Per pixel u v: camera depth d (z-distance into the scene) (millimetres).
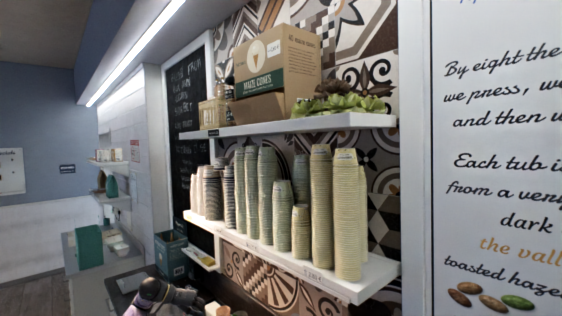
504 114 597
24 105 3838
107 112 3653
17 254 3811
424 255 739
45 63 3860
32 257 3913
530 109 564
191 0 1283
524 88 569
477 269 653
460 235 676
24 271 3861
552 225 550
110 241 2623
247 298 1456
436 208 715
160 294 946
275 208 914
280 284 1259
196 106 1826
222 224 1246
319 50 974
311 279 771
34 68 3900
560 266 544
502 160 604
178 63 2024
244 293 1476
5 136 3719
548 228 554
